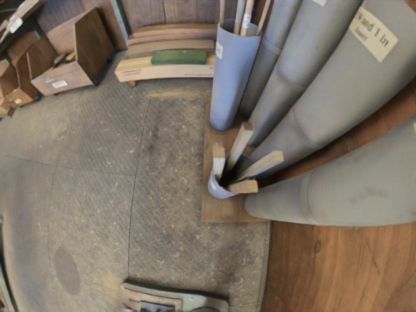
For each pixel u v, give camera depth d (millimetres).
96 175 662
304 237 339
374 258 98
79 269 483
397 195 52
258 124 503
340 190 134
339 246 200
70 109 815
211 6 693
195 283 503
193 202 628
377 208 76
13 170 650
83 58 623
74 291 421
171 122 757
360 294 84
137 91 836
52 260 472
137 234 576
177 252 554
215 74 421
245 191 231
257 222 594
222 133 680
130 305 406
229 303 460
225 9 706
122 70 739
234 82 402
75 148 713
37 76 632
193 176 666
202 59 706
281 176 544
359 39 74
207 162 635
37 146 722
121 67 750
